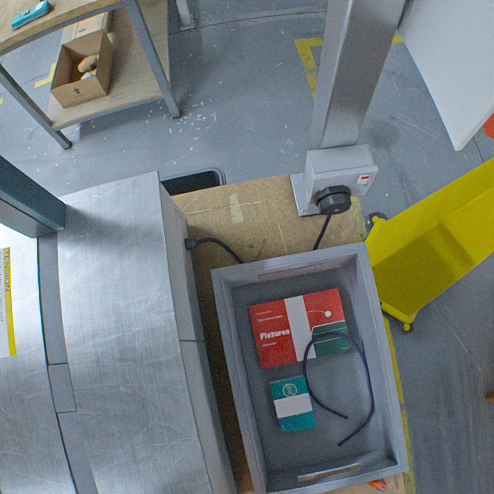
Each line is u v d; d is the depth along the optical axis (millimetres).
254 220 680
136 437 410
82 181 1645
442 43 216
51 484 393
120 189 469
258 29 1819
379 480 566
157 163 1655
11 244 456
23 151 1691
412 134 1683
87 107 1482
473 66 192
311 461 589
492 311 1521
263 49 1786
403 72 1761
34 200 381
